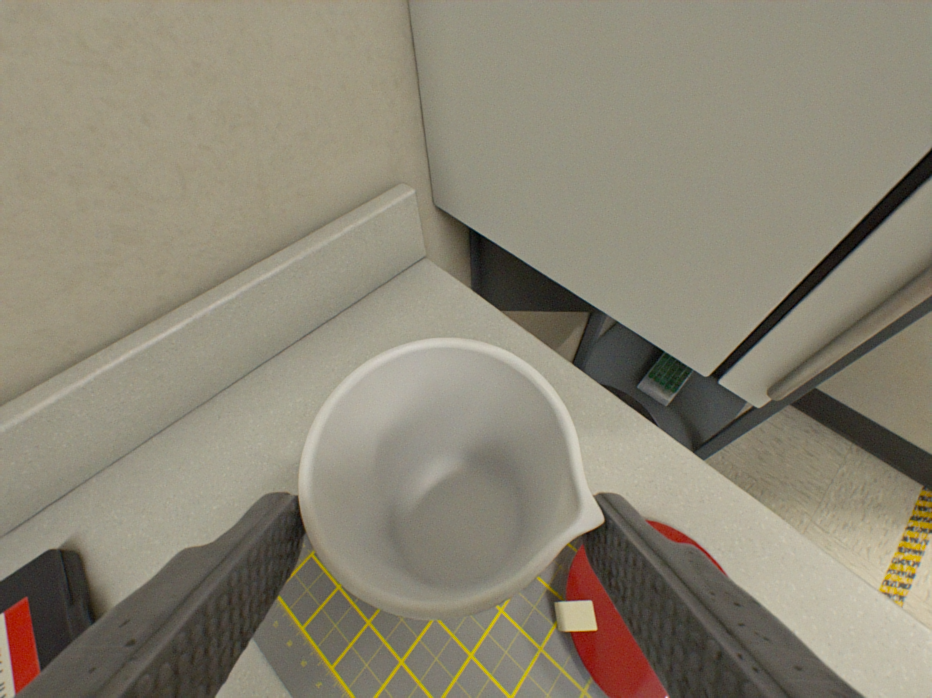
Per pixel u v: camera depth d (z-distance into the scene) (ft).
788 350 0.637
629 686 0.569
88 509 0.809
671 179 0.606
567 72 0.625
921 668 0.608
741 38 0.450
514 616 0.665
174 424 0.910
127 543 0.768
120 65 0.562
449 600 0.341
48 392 0.702
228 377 0.937
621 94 0.585
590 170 0.703
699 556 0.298
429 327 1.034
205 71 0.630
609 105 0.608
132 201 0.665
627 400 2.812
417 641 0.652
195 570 0.266
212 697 0.254
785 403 2.355
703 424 3.438
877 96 0.401
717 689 0.220
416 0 0.759
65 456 0.774
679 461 0.805
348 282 1.025
